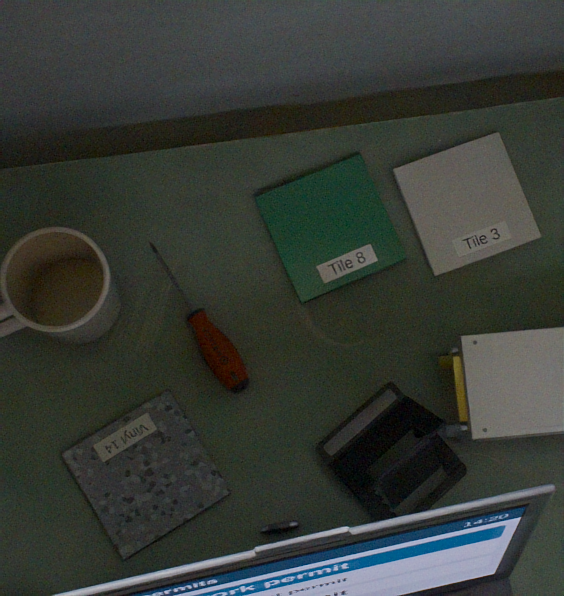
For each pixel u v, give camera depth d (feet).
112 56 2.863
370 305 3.186
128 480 3.043
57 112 3.187
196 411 3.103
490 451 3.145
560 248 3.253
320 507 3.087
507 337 2.929
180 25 2.743
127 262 3.154
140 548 3.018
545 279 3.235
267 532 3.039
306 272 3.160
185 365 3.120
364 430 3.113
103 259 2.833
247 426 3.107
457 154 3.247
